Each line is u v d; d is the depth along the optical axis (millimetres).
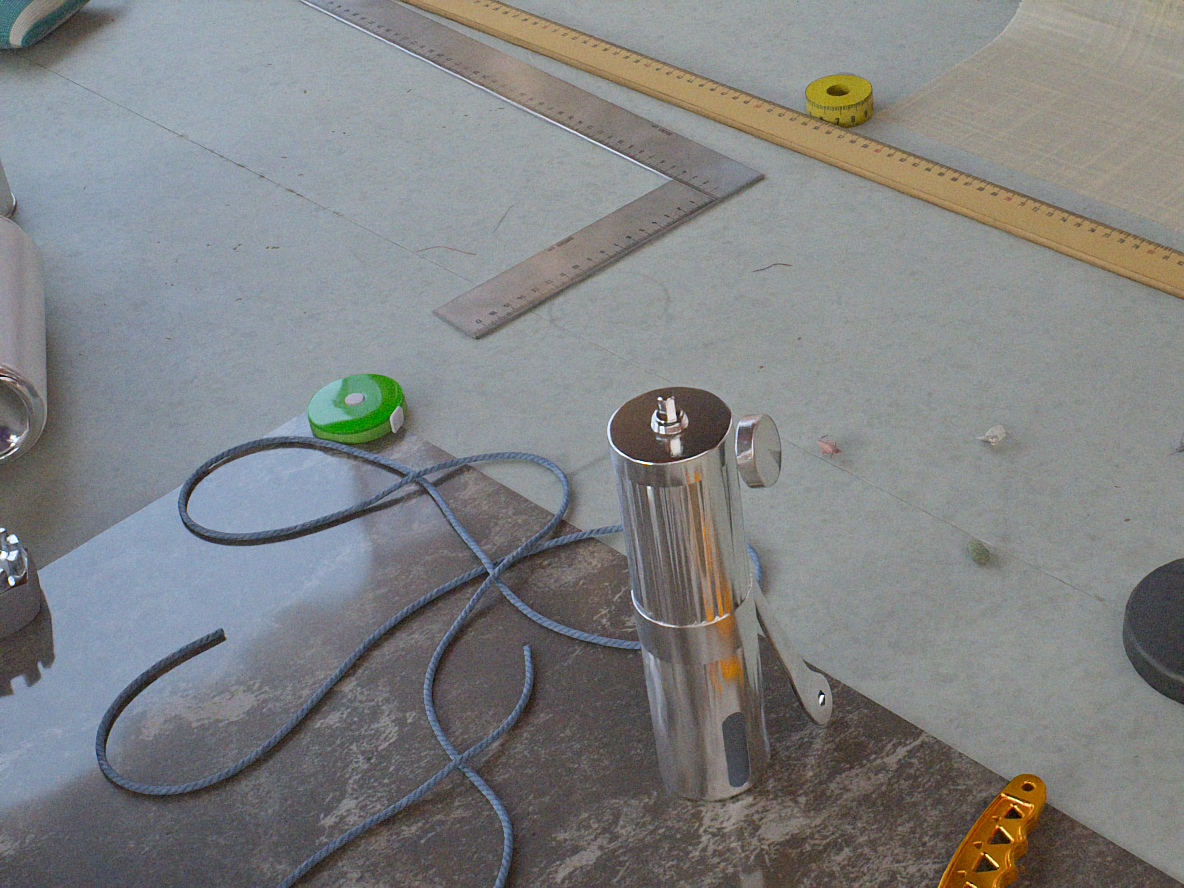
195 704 983
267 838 914
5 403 1129
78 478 1130
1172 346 1166
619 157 1372
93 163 1407
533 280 1254
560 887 881
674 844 896
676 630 863
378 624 1019
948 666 974
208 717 976
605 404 1154
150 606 1041
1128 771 915
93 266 1302
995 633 989
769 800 913
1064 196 1300
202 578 1055
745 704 895
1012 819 888
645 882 881
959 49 1466
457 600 1030
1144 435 1103
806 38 1493
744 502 1078
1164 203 1287
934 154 1351
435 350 1206
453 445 1133
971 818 898
